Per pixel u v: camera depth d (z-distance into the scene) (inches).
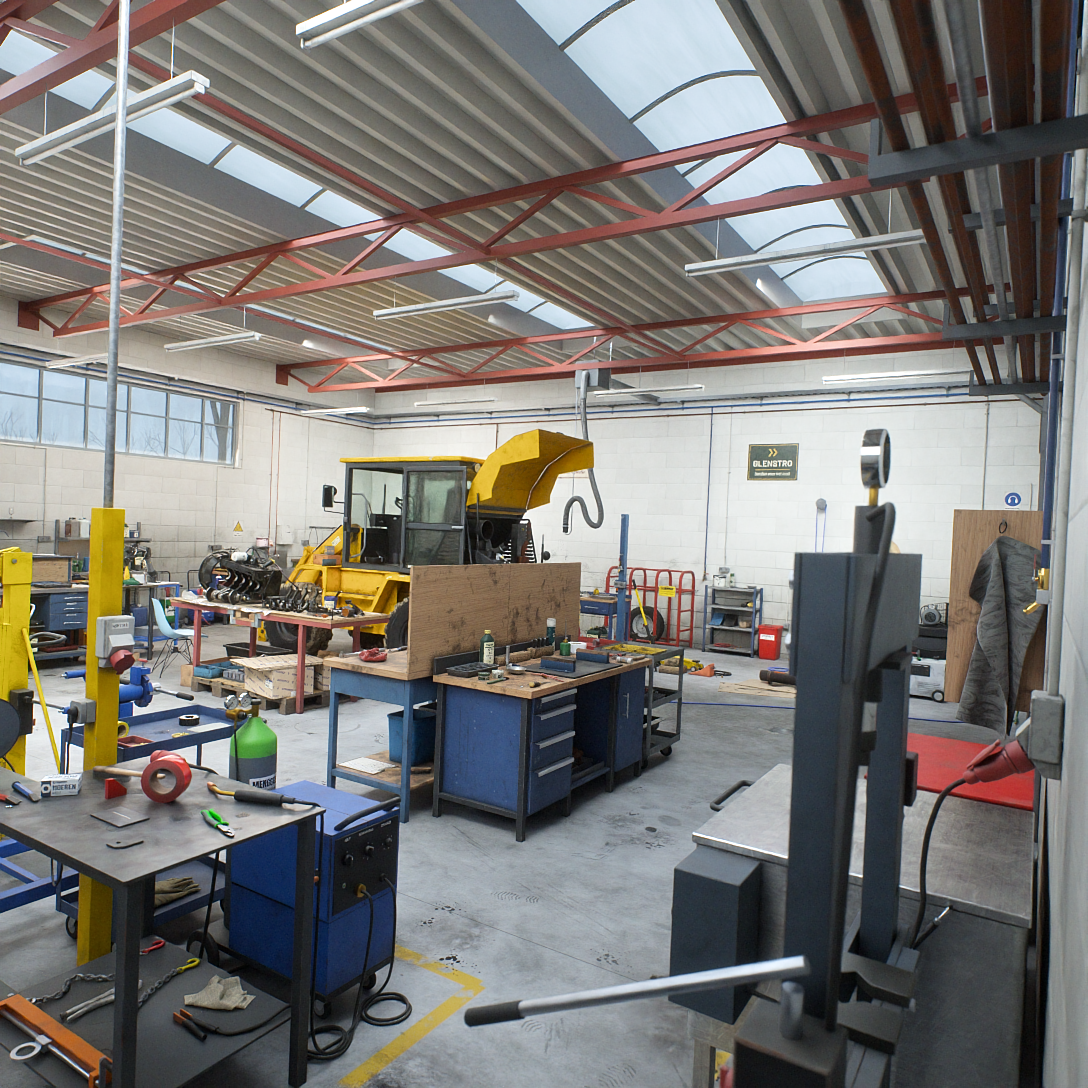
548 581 229.66
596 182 238.85
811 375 454.79
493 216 284.73
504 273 341.38
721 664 430.48
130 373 467.05
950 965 75.67
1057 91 48.83
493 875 156.64
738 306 381.01
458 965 123.94
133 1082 77.68
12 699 163.65
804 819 42.37
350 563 370.20
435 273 378.69
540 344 463.13
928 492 421.95
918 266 320.94
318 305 401.24
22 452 419.62
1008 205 66.31
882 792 62.21
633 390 410.87
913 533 425.69
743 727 288.76
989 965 73.95
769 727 290.55
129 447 471.38
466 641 197.95
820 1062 38.21
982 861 84.71
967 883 78.98
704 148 217.91
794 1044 39.49
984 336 99.38
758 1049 39.27
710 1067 89.16
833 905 42.14
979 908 74.28
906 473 427.75
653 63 214.26
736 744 264.26
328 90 204.95
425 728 201.93
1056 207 65.87
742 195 291.20
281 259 339.50
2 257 349.50
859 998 63.00
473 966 123.84
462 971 122.32
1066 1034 42.10
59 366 401.59
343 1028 107.33
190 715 139.13
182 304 422.61
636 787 214.90
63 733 124.99
